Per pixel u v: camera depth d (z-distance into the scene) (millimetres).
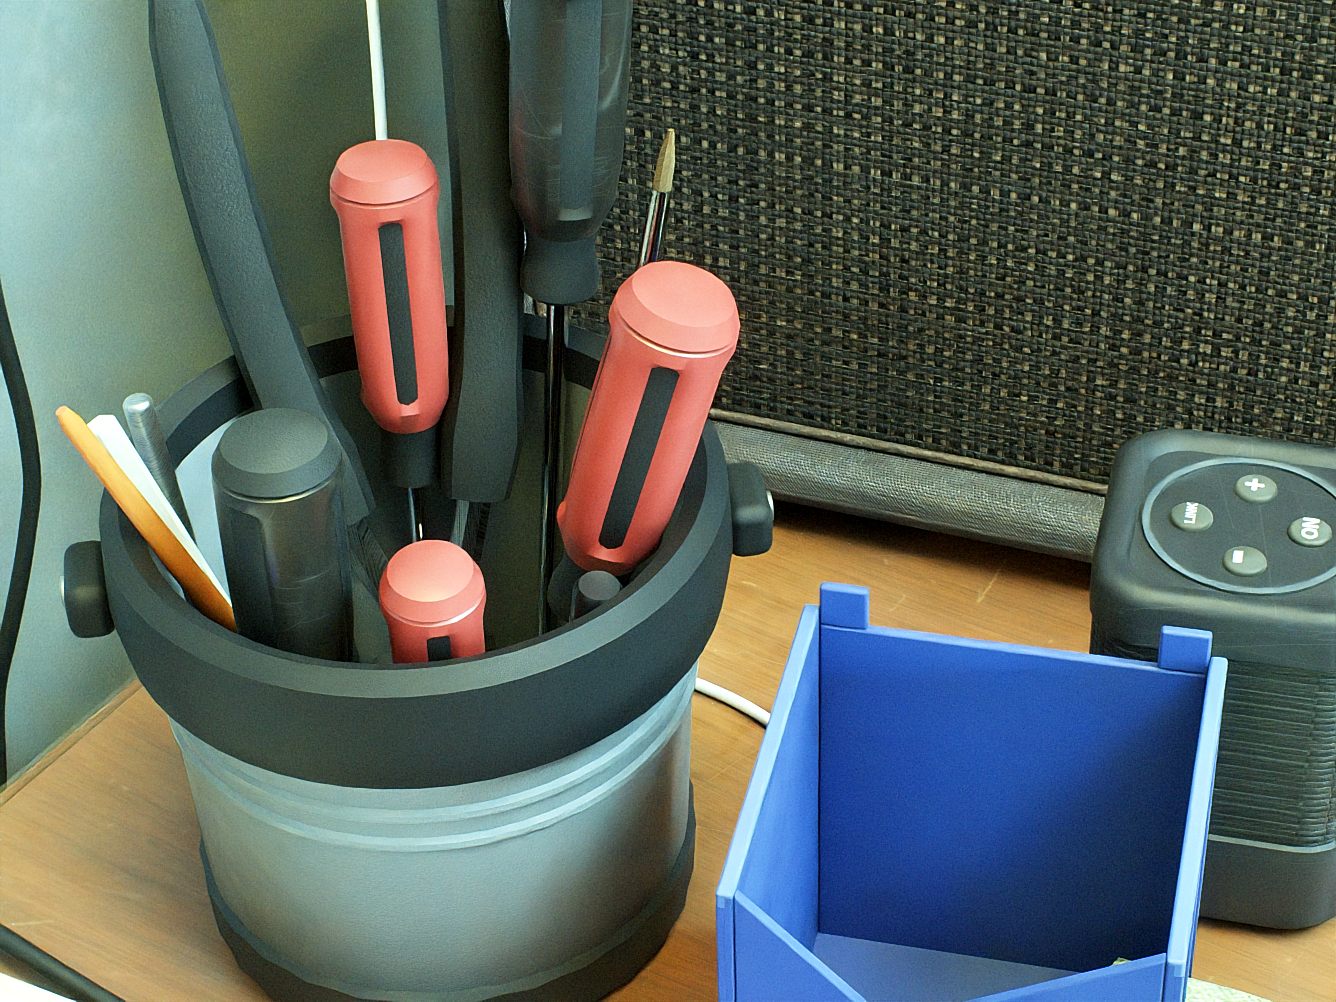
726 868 671
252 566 707
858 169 874
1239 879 800
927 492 919
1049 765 751
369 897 753
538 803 740
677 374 706
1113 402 892
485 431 798
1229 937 813
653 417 714
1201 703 727
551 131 747
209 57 753
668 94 881
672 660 730
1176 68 818
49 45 993
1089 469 910
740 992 683
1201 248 849
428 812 731
